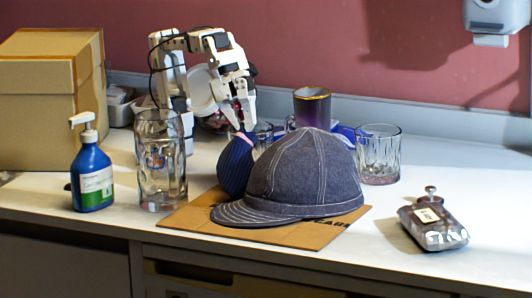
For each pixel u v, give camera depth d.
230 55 2.562
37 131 2.765
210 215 2.516
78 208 2.577
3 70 2.735
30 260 2.658
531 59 2.736
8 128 2.771
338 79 2.955
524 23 2.687
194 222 2.501
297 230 2.447
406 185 2.639
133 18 3.139
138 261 2.545
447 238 2.332
